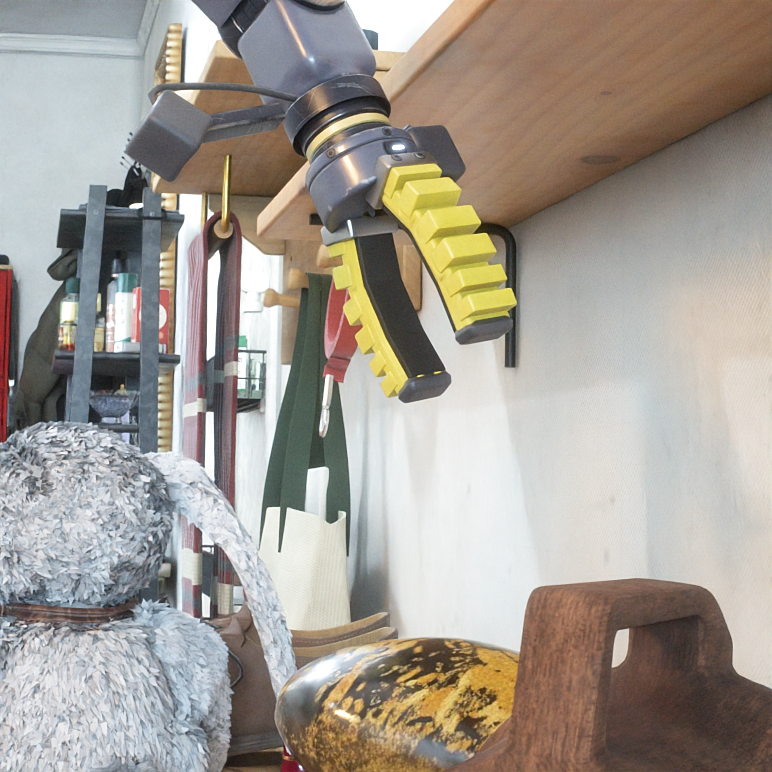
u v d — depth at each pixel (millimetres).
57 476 715
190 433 1847
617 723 412
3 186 5199
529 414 1085
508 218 1096
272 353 2143
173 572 3585
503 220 1104
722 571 773
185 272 3511
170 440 3679
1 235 5188
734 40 643
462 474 1245
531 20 626
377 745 572
